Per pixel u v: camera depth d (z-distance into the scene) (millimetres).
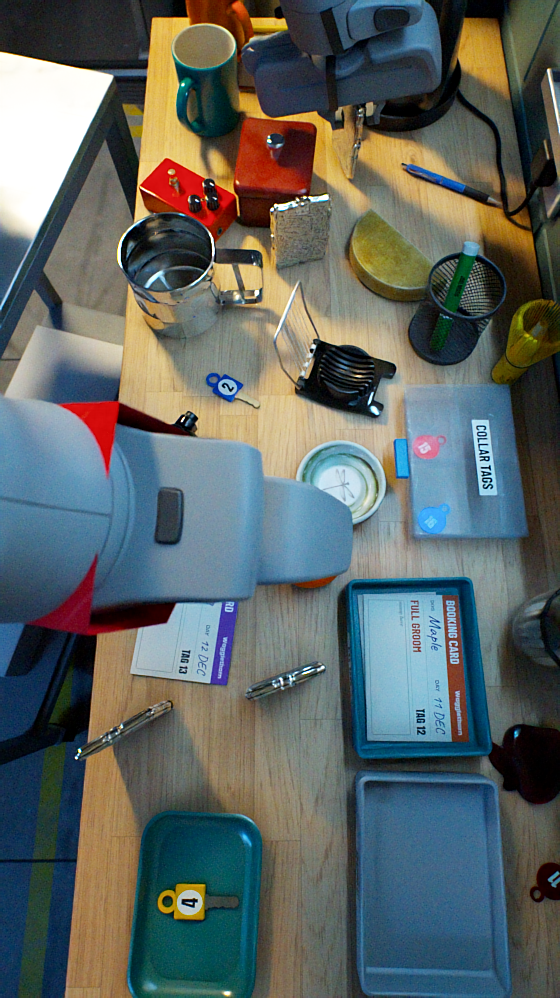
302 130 679
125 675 560
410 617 568
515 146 759
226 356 664
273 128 680
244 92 785
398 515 609
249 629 574
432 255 707
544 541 601
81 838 519
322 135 763
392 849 512
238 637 571
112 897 505
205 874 507
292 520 261
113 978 488
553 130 512
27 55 2000
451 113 775
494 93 786
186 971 486
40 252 744
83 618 199
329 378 636
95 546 199
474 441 594
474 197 730
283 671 562
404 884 504
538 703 554
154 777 534
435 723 539
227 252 602
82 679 1391
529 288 694
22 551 173
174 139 760
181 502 213
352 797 529
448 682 550
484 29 823
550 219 682
